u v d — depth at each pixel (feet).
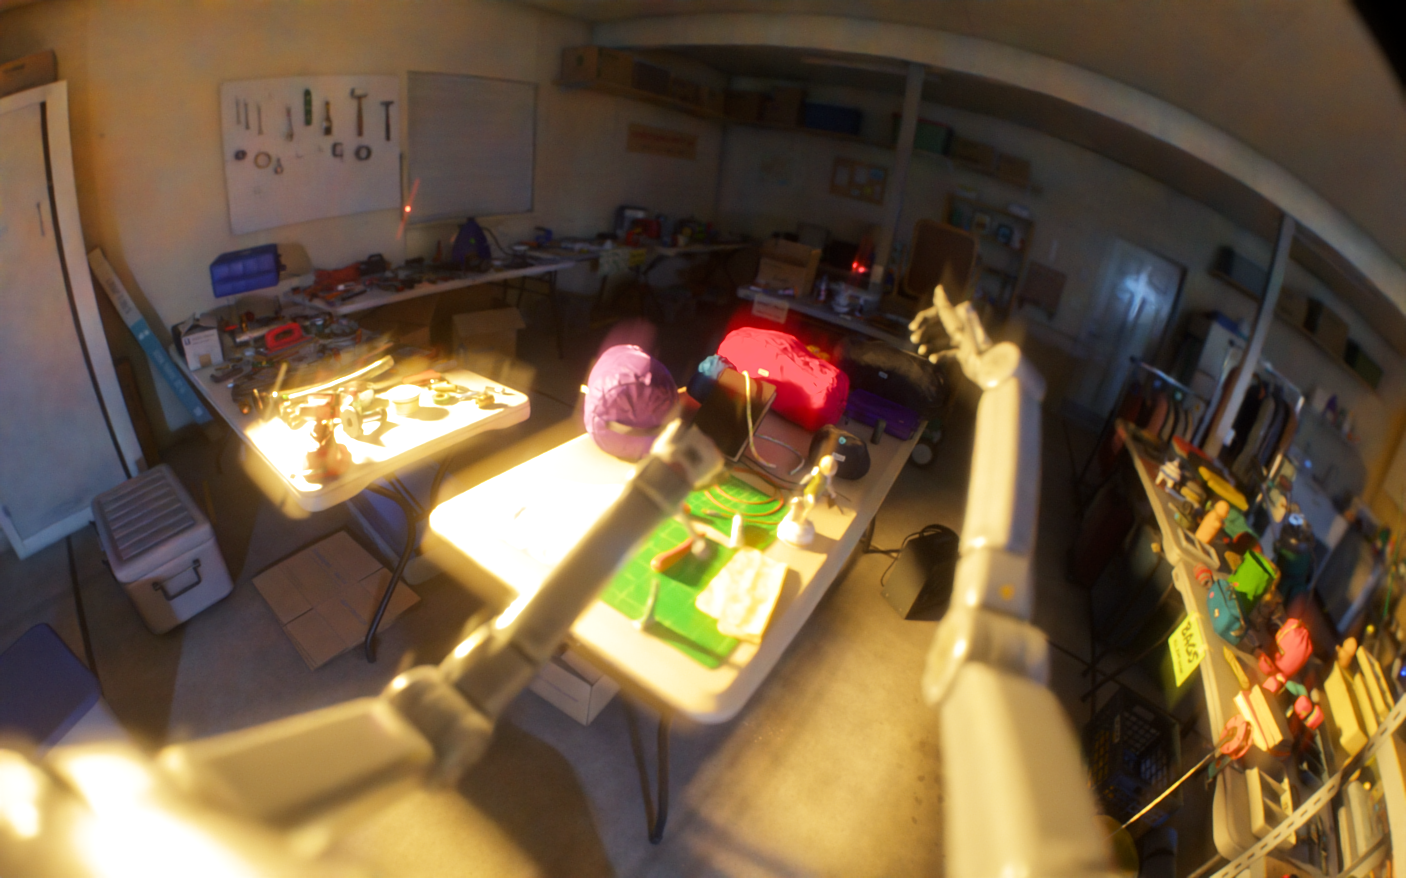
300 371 5.847
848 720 5.198
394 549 6.656
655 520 2.294
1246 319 7.554
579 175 13.834
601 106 13.009
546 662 2.087
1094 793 3.752
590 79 10.798
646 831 4.257
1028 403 1.845
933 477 9.597
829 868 3.903
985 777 0.951
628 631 2.982
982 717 1.115
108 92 4.986
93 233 6.130
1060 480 10.163
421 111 9.727
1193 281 8.651
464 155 11.138
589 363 12.907
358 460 4.278
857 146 14.733
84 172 5.456
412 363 5.925
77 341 5.774
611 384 4.125
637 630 2.991
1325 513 5.870
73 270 5.257
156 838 0.336
